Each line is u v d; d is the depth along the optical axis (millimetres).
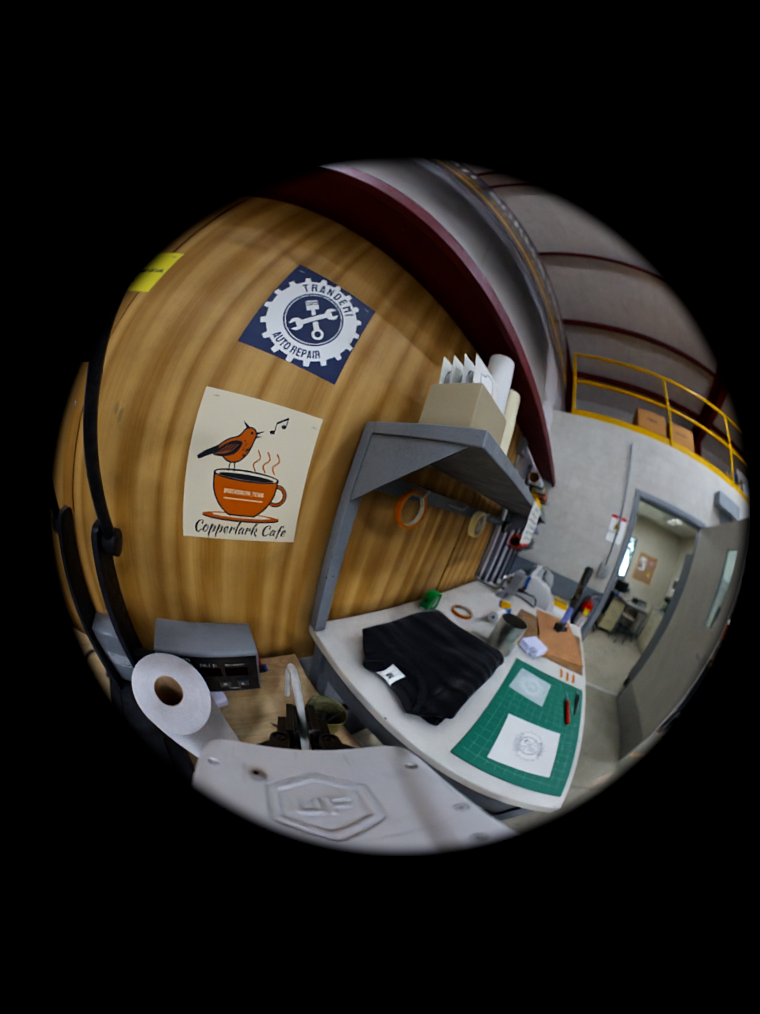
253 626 371
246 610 353
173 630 147
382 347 388
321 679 465
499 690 370
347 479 419
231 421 254
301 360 294
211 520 272
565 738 159
